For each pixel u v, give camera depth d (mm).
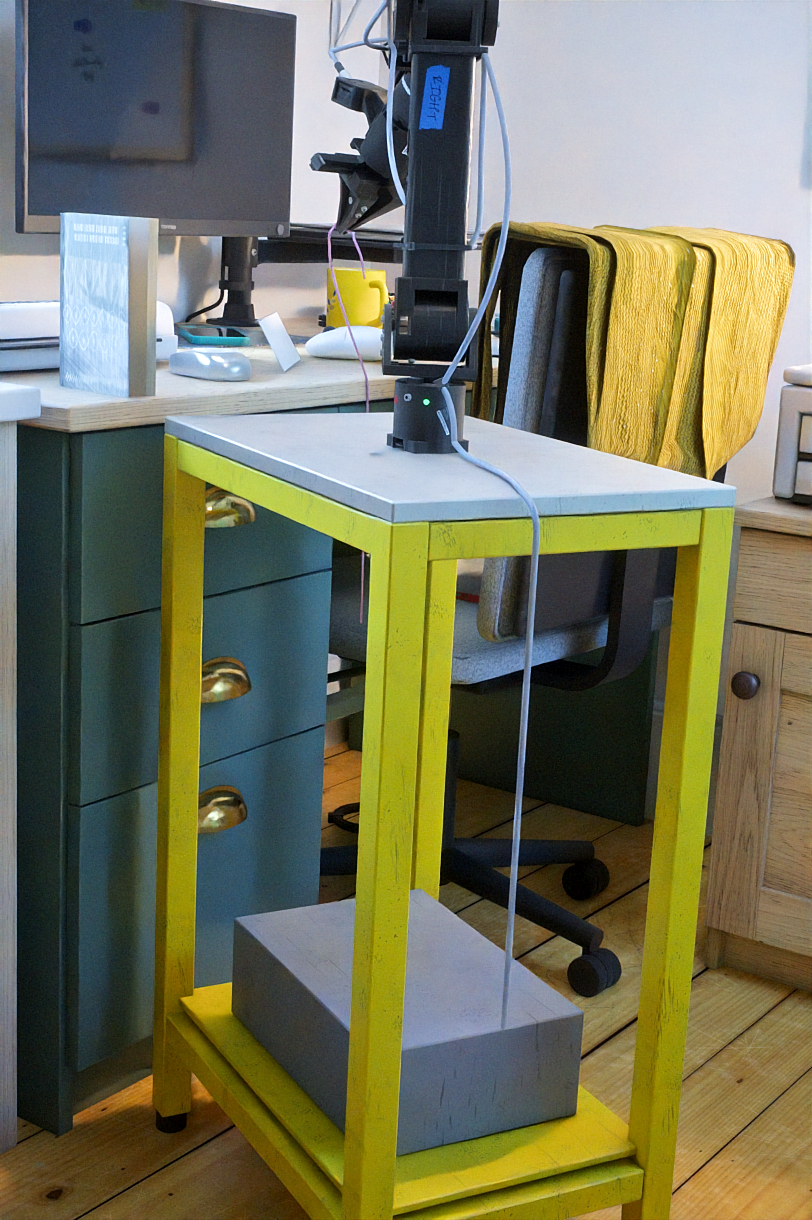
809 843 2146
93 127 2167
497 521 1315
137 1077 1909
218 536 1808
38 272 2385
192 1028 1747
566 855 2428
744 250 2012
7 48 2278
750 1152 1831
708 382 2019
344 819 2701
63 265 1704
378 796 1319
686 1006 1509
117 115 2196
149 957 1832
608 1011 2134
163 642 1707
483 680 1989
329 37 2791
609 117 2677
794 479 2135
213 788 1867
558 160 2739
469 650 1977
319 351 2128
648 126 2642
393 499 1277
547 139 2744
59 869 1730
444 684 1842
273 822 1966
